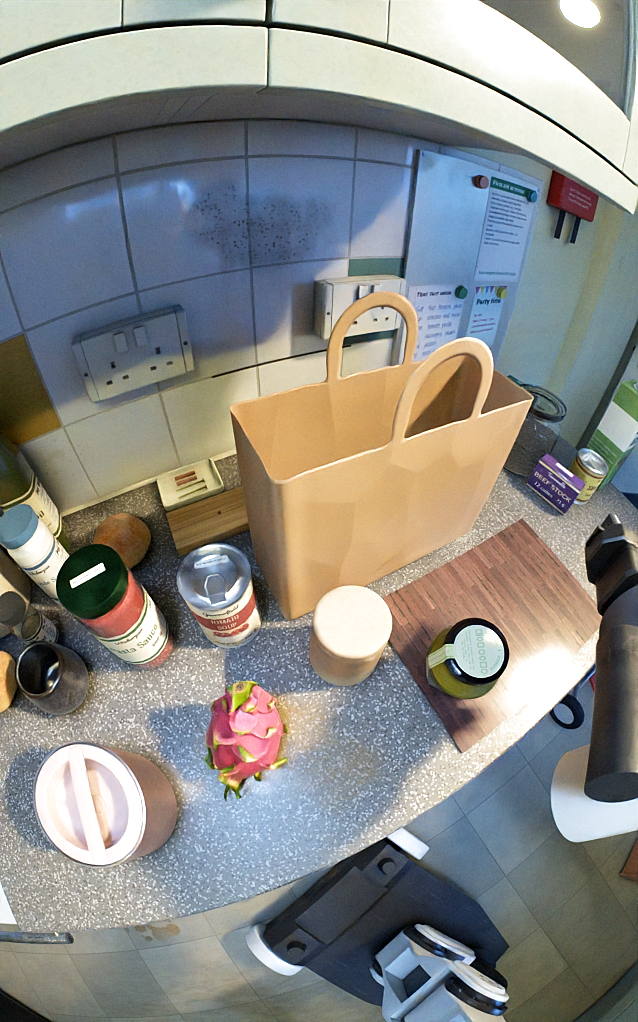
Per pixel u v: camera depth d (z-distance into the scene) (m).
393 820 0.292
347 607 0.349
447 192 0.432
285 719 0.366
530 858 0.755
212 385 0.529
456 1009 0.171
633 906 0.473
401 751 0.343
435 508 0.418
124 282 0.361
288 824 0.290
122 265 0.345
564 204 0.487
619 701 0.123
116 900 0.204
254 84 0.089
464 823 0.883
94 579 0.287
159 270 0.373
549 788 0.921
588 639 0.413
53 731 0.323
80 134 0.186
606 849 0.699
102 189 0.267
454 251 0.524
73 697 0.326
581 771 0.139
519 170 0.441
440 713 0.366
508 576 0.484
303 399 0.357
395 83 0.103
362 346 0.607
